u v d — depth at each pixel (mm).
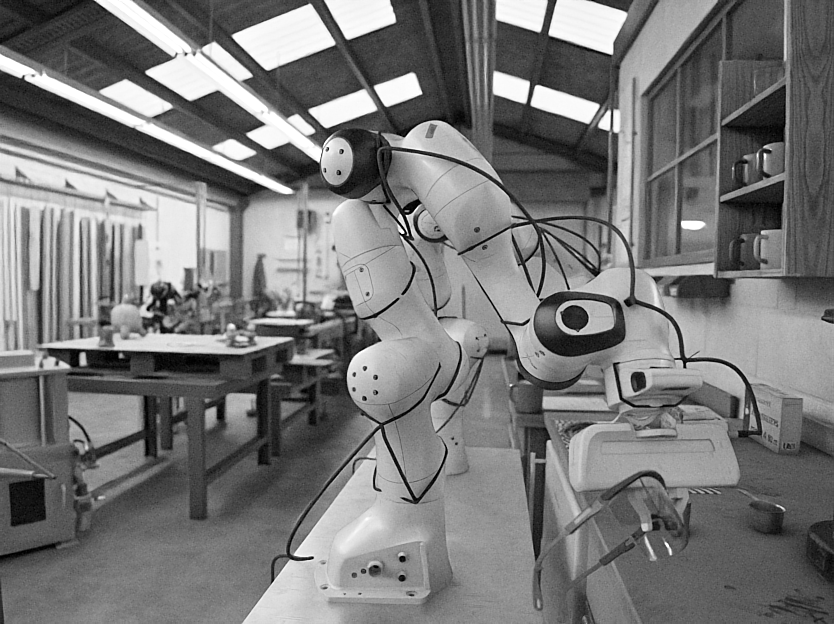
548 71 7305
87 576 2333
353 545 866
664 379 622
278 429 4069
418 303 902
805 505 913
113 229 7562
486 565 958
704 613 607
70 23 4305
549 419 1519
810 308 1336
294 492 3393
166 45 4150
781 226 1480
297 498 3299
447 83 9002
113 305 6586
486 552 1006
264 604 825
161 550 2600
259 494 3345
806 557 731
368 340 8526
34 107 5563
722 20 1969
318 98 8038
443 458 896
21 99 5389
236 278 11112
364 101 8679
